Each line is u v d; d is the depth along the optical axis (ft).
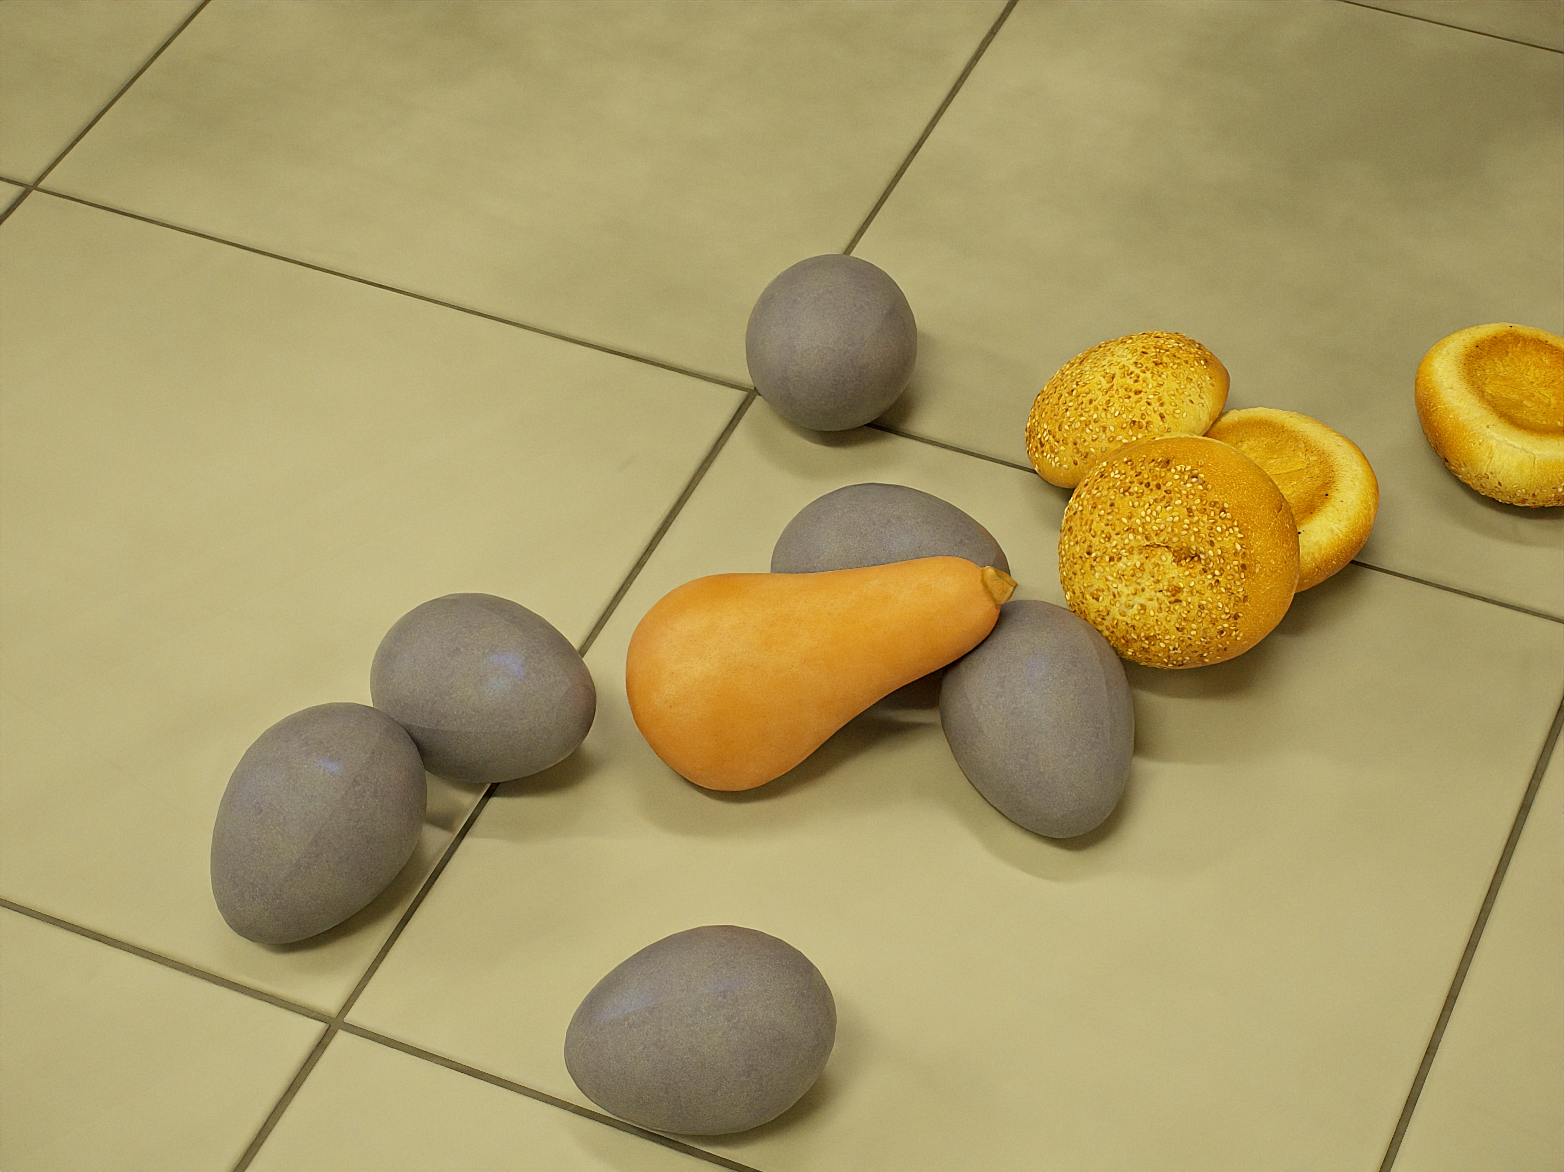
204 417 3.984
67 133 4.367
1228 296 4.094
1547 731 3.598
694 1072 3.131
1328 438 3.728
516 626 3.467
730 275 4.141
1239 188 4.236
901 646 3.417
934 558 3.442
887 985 3.380
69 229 4.231
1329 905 3.438
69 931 3.455
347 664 3.702
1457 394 3.771
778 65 4.433
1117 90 4.380
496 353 4.052
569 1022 3.357
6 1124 3.287
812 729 3.456
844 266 3.847
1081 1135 3.249
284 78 4.438
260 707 3.660
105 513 3.875
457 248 4.189
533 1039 3.344
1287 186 4.237
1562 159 4.263
